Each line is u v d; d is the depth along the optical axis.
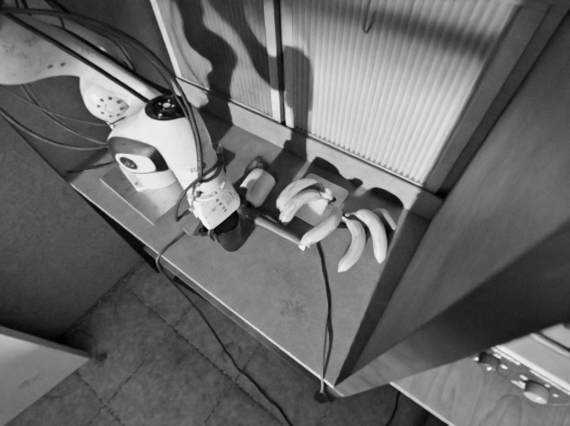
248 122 1.057
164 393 1.318
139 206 0.891
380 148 0.811
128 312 1.526
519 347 0.413
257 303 0.738
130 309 1.535
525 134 0.282
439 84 0.617
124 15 0.916
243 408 1.282
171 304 1.546
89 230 1.320
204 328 1.475
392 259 0.796
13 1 0.505
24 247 1.114
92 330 1.478
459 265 0.256
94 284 1.491
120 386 1.338
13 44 0.391
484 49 0.526
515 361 0.415
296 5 0.674
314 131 0.929
